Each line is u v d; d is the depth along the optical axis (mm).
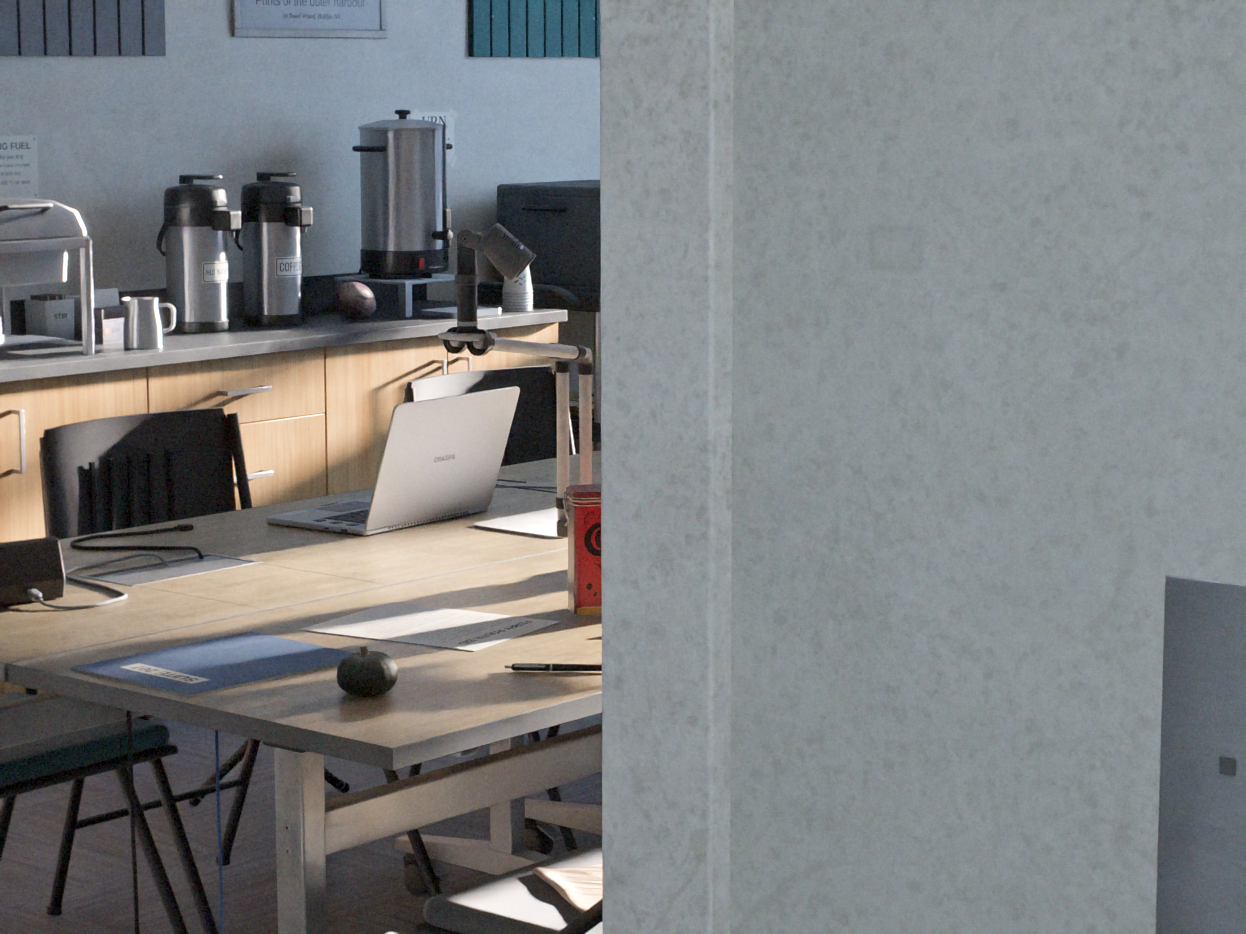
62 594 3888
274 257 6712
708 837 1019
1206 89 867
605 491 1032
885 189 950
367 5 7237
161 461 4964
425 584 3995
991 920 955
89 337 6046
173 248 6547
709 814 1017
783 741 1006
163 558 4156
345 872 5108
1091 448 909
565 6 7826
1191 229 876
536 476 5054
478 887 3434
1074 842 930
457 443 4504
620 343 1020
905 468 958
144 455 4939
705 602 1007
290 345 6427
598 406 7380
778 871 1014
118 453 4894
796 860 1008
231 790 5691
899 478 960
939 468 948
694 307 995
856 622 979
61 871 4818
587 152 7984
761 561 1003
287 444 6477
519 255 3707
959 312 936
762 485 999
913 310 948
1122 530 904
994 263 925
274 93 7022
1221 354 874
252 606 3834
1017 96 912
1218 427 878
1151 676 903
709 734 1013
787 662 1001
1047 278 912
